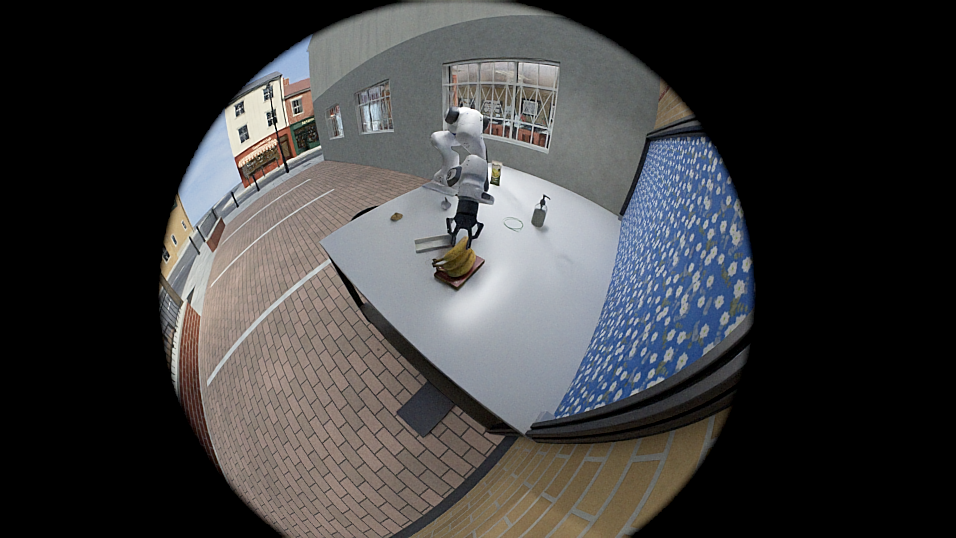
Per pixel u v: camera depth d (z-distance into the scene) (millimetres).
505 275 773
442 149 1039
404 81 2032
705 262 123
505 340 609
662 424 91
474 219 678
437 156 2927
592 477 200
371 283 747
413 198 1177
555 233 964
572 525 122
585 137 1393
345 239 932
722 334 64
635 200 826
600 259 856
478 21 707
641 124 825
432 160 3055
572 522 129
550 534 132
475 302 696
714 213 95
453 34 1010
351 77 2343
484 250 861
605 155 1375
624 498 96
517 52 983
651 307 274
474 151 719
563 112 1338
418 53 1463
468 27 842
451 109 664
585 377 435
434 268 793
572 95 1113
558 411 444
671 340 165
